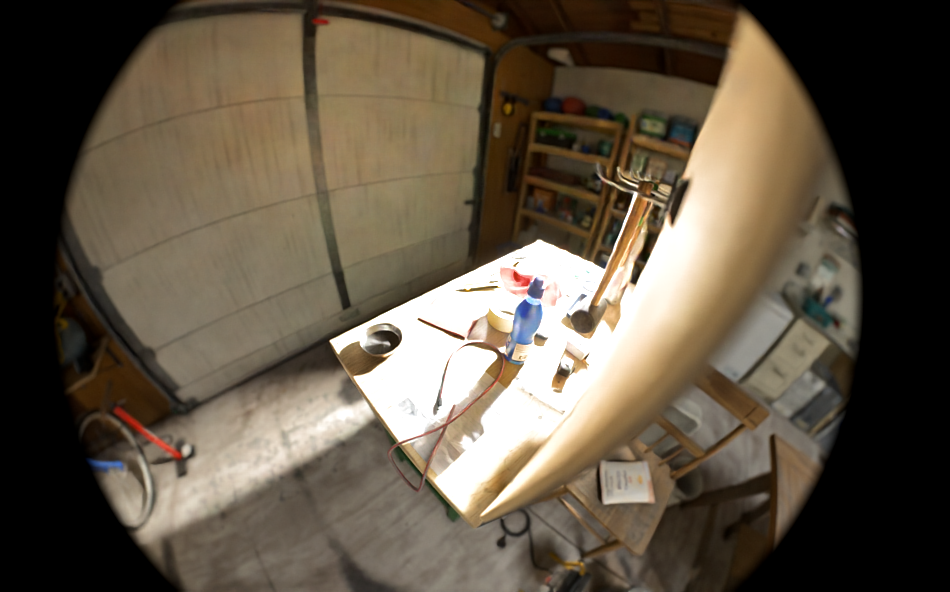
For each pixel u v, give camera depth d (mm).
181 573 344
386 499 945
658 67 1383
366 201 1479
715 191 54
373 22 881
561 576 564
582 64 1818
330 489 938
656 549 667
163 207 664
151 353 789
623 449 776
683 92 1337
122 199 492
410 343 621
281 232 1179
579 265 1049
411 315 710
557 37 1119
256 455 980
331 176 1239
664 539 696
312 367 1527
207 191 800
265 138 889
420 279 2193
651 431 958
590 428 81
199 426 998
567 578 544
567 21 1351
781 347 1056
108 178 403
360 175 1362
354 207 1440
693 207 98
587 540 781
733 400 477
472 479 366
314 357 1601
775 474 342
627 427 68
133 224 572
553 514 904
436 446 403
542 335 647
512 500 166
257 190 984
